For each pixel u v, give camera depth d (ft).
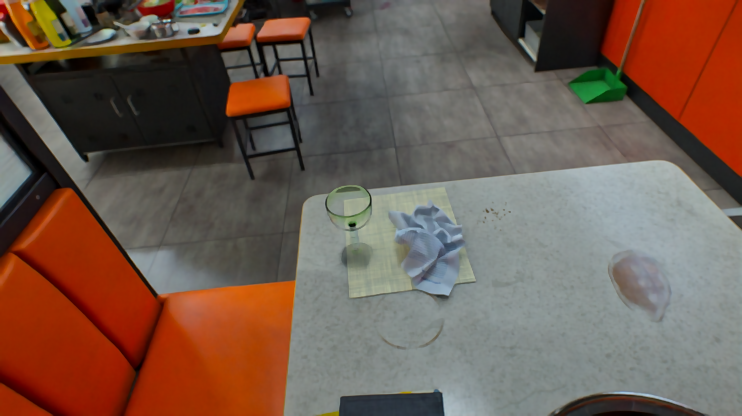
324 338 2.487
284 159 8.039
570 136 7.868
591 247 2.825
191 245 6.564
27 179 2.819
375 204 3.289
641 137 7.680
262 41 8.943
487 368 2.280
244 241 6.538
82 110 7.733
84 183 7.985
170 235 6.764
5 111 2.647
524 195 3.243
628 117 8.173
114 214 7.254
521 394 2.167
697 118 6.944
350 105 9.330
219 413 3.160
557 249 2.835
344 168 7.687
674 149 7.358
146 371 3.485
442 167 7.487
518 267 2.753
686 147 7.227
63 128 7.963
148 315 3.770
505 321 2.476
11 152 2.745
